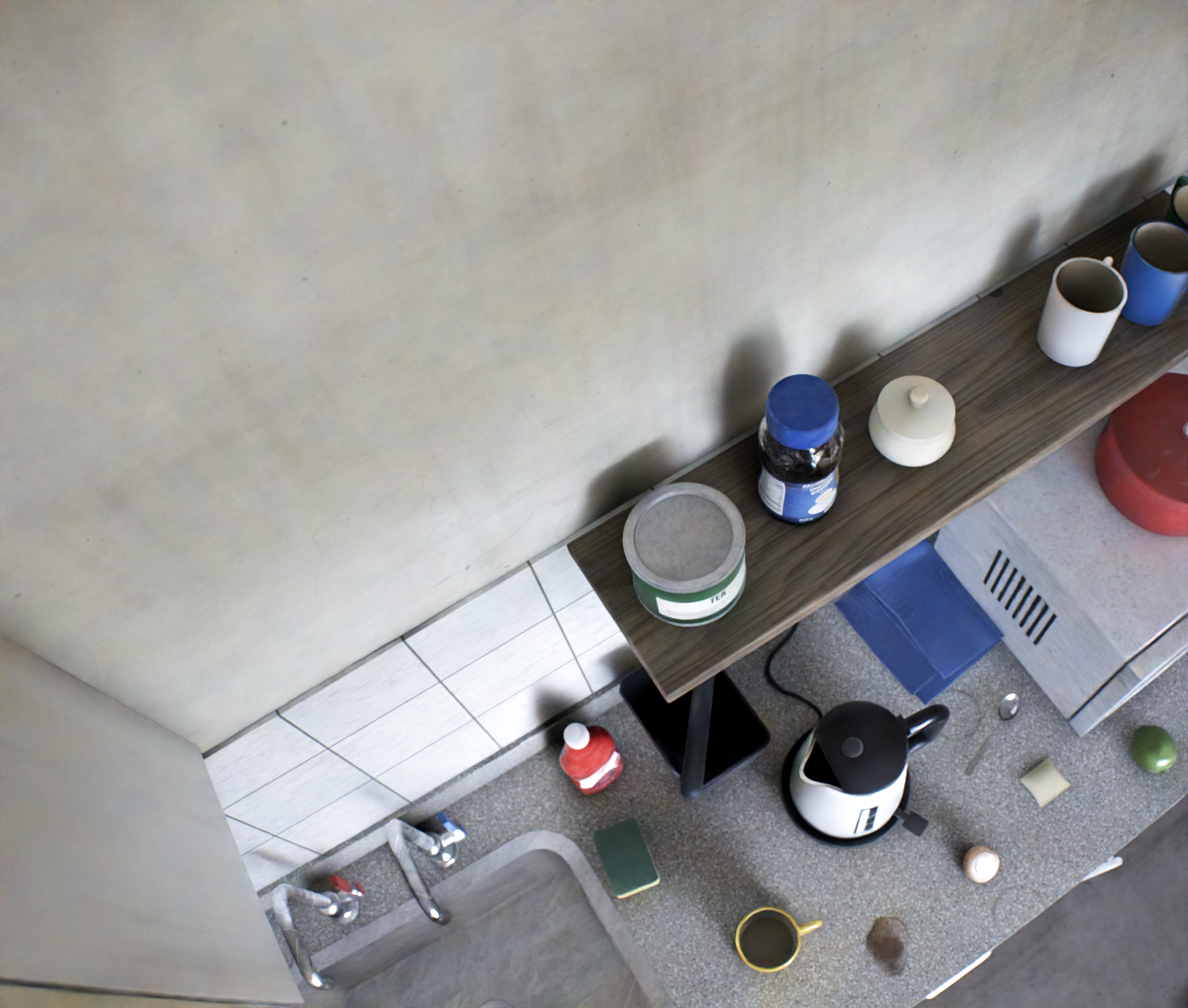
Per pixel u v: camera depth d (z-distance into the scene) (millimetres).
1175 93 968
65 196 456
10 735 599
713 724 1399
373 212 576
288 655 901
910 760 1336
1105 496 1189
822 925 1196
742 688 1421
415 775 1269
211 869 793
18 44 385
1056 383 1014
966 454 989
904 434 932
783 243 818
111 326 532
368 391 694
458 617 1002
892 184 832
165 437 620
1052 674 1285
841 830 1246
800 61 659
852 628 1440
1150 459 1108
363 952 1336
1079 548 1162
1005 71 785
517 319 720
